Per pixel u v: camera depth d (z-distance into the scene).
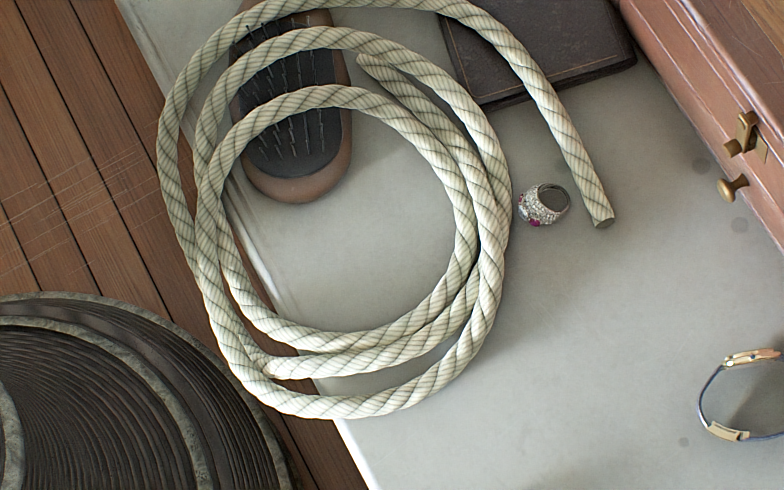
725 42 0.766
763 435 0.817
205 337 1.794
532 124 0.891
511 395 0.841
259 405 1.728
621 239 0.862
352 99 0.867
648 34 0.861
